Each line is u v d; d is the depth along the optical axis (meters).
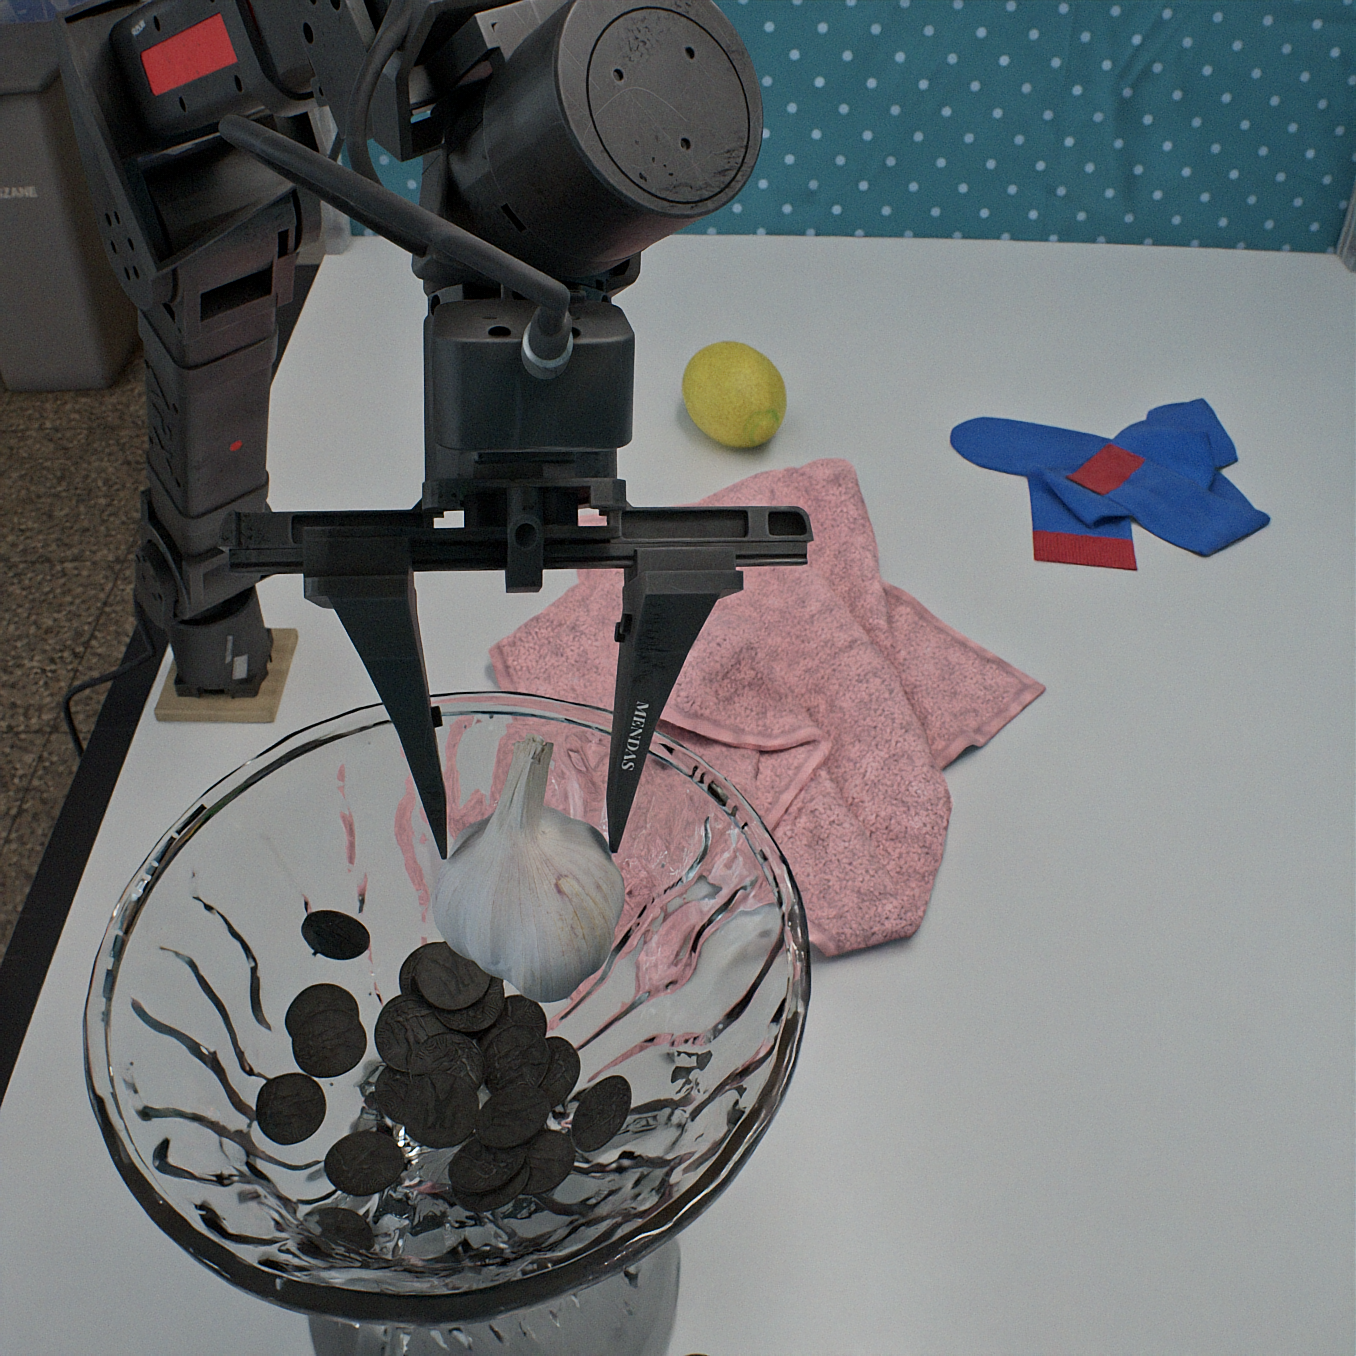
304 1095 0.523
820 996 0.750
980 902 0.795
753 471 1.095
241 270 0.617
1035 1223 0.656
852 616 0.946
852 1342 0.615
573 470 0.396
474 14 0.356
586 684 0.893
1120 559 1.017
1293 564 1.019
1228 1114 0.696
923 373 1.202
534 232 0.371
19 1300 0.620
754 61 1.277
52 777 2.030
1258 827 0.835
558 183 0.348
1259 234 1.377
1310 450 1.127
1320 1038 0.727
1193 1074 0.713
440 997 0.552
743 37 1.263
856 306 1.285
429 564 0.410
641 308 1.279
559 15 0.336
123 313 2.839
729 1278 0.637
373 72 0.360
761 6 1.244
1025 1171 0.675
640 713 0.409
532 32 0.357
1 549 2.421
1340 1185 0.665
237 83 0.480
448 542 0.423
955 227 1.380
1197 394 1.185
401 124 0.375
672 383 1.187
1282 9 1.233
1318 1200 0.660
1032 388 1.187
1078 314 1.281
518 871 0.402
